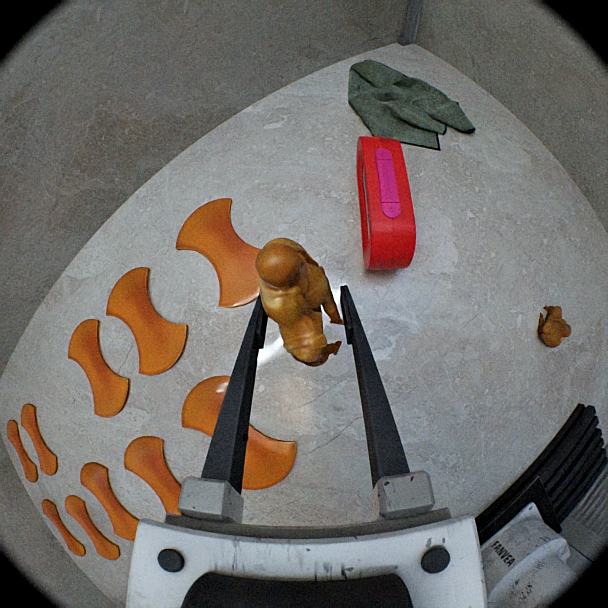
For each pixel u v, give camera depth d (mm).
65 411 343
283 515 293
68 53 124
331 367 316
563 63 159
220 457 72
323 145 358
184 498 60
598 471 203
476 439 284
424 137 346
